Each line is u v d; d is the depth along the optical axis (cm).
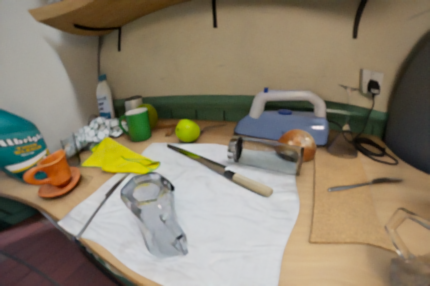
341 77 52.1
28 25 50.2
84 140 53.4
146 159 45.4
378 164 36.9
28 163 35.2
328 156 43.4
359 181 32.4
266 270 19.7
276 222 27.5
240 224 27.9
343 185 32.5
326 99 57.6
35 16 47.1
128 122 56.9
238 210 30.8
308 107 58.7
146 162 44.8
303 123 48.9
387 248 17.6
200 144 55.1
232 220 28.8
